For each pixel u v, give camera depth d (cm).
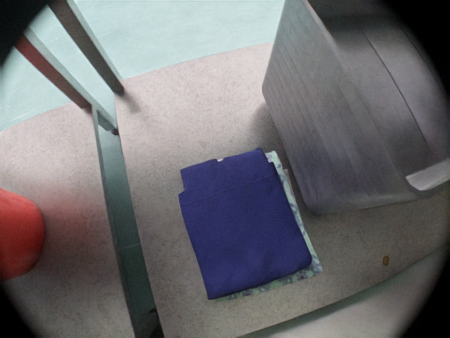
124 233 69.7
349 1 32.1
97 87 83.1
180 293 47.0
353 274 47.1
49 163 54.7
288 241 46.2
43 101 82.5
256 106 57.4
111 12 93.5
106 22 91.9
